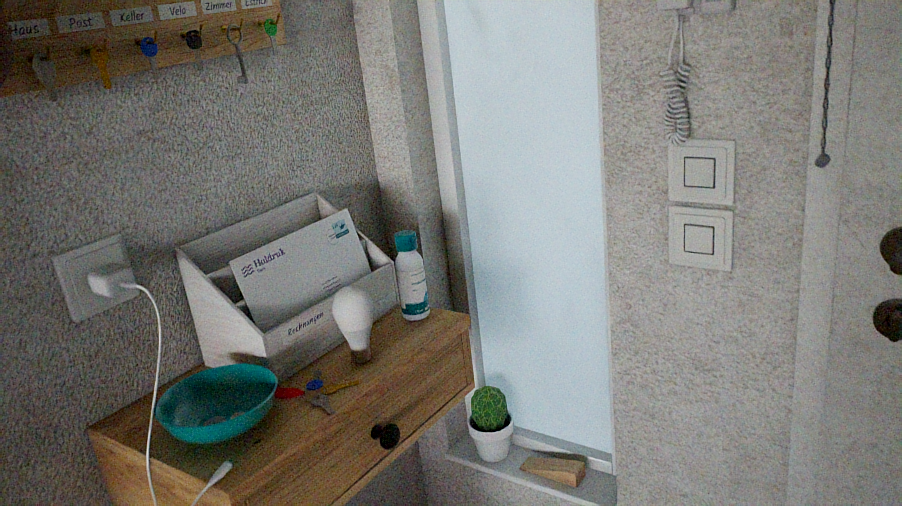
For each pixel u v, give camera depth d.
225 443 0.864
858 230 0.878
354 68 1.249
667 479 1.203
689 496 1.190
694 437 1.145
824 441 0.997
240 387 0.944
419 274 1.092
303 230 1.066
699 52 0.936
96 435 0.920
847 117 0.843
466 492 1.503
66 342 0.899
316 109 1.189
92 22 0.861
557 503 1.366
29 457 0.879
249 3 1.038
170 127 0.979
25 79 0.810
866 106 0.828
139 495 0.909
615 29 0.987
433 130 1.311
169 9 0.939
